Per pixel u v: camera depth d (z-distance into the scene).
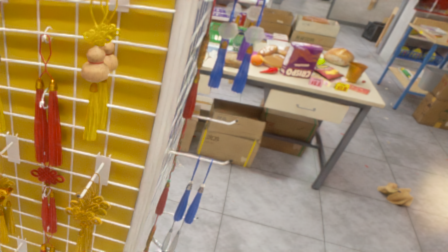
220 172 2.376
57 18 0.437
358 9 5.425
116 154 0.550
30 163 0.636
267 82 1.876
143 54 0.424
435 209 2.010
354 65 1.833
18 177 0.682
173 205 2.149
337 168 2.379
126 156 0.545
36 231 0.772
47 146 0.572
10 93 0.554
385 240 1.840
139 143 0.518
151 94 0.457
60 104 0.530
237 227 1.989
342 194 2.163
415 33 3.862
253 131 2.230
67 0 0.410
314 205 2.096
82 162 0.591
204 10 0.538
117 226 0.660
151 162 0.527
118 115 0.501
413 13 3.681
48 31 0.455
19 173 0.674
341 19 5.667
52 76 0.502
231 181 2.301
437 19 3.796
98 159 0.567
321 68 1.833
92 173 0.550
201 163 2.457
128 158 0.546
